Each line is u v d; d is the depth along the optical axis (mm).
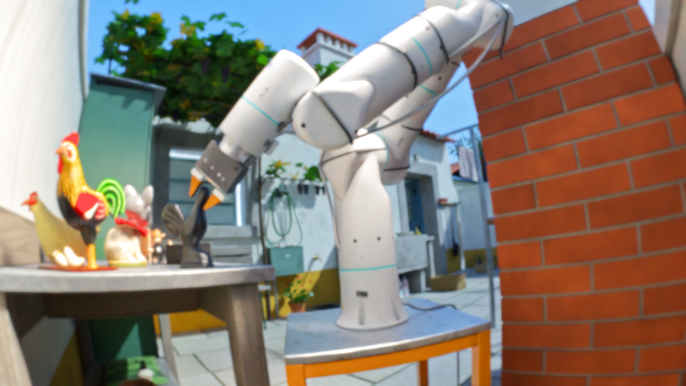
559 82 579
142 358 1183
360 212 625
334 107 444
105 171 1469
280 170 3975
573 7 531
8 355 246
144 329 1456
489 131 722
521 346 614
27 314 392
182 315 2817
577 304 529
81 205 413
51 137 806
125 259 593
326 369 454
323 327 622
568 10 540
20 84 428
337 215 659
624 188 470
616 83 474
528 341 603
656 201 413
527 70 642
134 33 1684
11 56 342
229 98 2925
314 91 434
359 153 625
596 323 488
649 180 427
